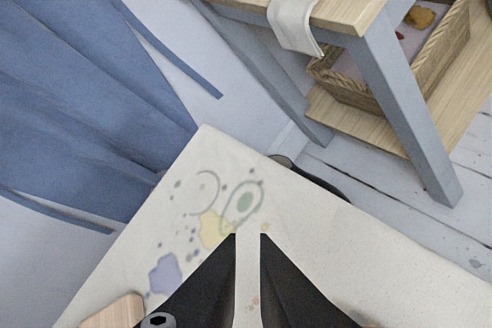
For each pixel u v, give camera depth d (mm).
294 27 713
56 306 1205
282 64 1385
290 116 1503
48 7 865
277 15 732
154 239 498
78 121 1012
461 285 312
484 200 1176
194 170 515
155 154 1138
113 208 1138
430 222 1227
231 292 108
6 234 1039
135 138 1082
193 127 1198
